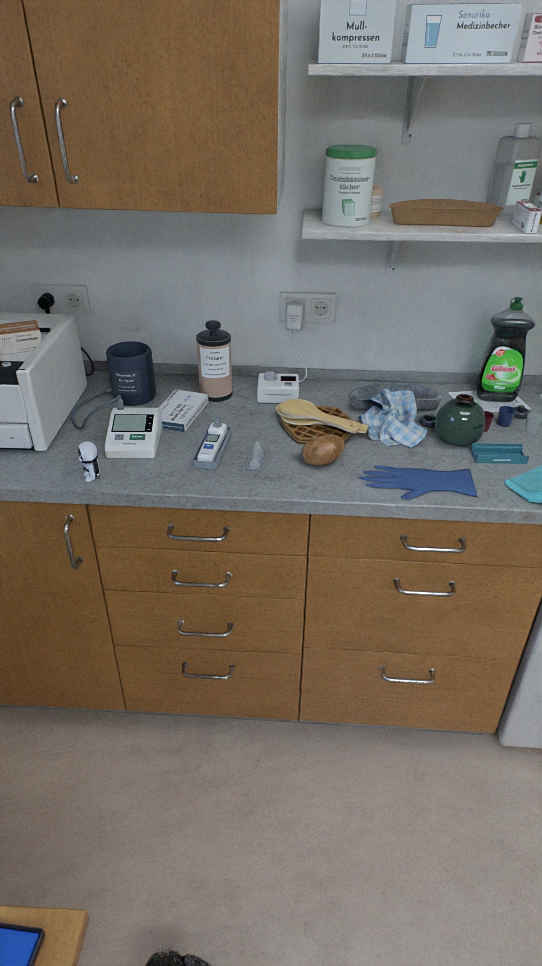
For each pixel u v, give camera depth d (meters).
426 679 1.688
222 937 1.483
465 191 1.555
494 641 1.589
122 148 1.256
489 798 1.753
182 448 1.514
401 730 1.918
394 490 1.379
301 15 1.383
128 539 1.472
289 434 1.561
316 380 1.823
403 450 1.515
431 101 1.455
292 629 1.611
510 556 1.431
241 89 1.188
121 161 1.269
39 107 1.227
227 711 1.821
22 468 1.437
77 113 1.228
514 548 1.417
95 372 1.853
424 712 1.767
